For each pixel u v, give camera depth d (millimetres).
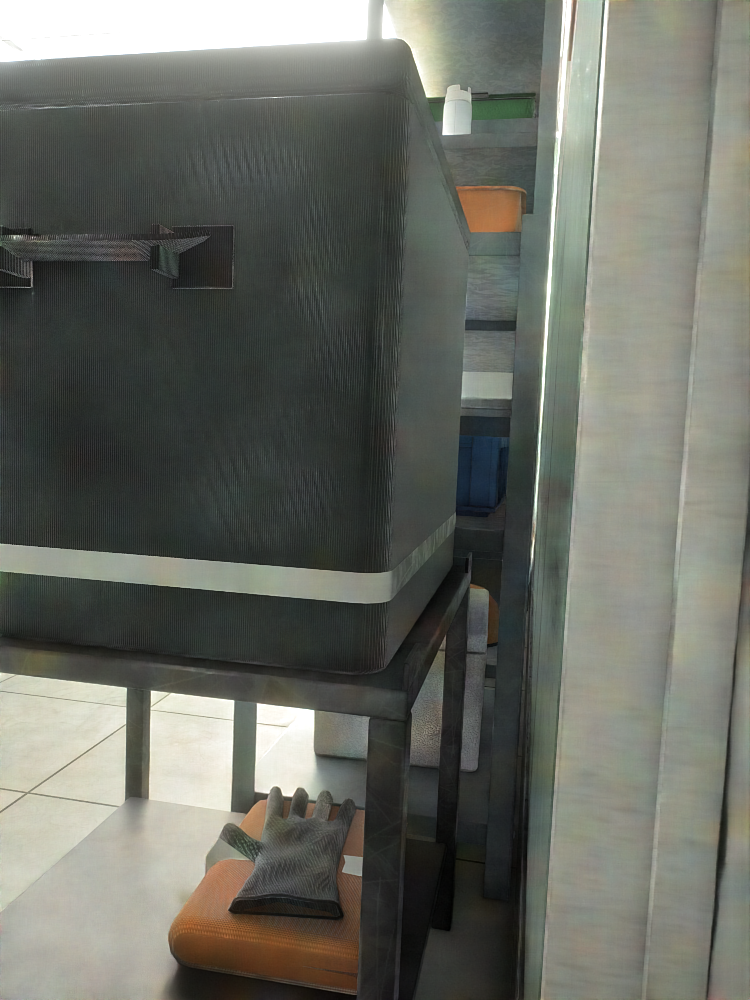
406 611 588
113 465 529
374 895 497
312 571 505
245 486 511
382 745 488
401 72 473
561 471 572
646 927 388
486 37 1863
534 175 1737
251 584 514
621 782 386
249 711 1091
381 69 473
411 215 508
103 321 523
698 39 354
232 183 497
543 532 1236
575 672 386
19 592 552
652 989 378
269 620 514
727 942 351
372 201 480
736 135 343
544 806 510
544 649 747
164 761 1415
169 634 530
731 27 340
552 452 924
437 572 772
